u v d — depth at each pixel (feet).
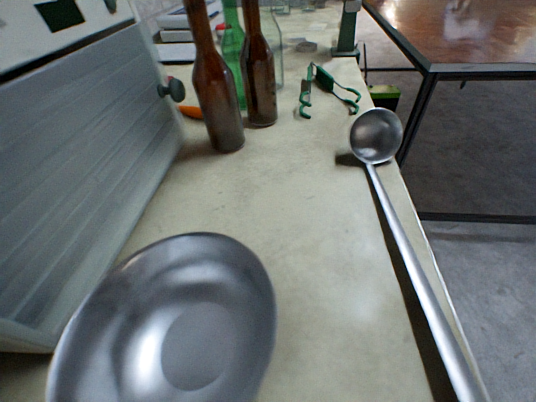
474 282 3.553
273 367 0.651
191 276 0.768
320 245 0.911
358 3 1.990
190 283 0.766
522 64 2.023
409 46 2.530
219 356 0.657
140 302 0.694
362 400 0.598
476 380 0.617
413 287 0.788
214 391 0.593
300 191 1.117
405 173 5.280
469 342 3.028
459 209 4.523
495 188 4.868
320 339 0.694
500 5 3.726
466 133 6.280
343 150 1.328
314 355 0.667
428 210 4.533
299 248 0.906
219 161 1.298
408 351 0.666
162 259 0.709
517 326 3.133
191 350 0.670
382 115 1.222
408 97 7.850
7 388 0.640
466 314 3.255
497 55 2.156
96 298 0.592
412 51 2.455
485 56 2.149
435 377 0.624
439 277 0.810
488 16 3.235
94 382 0.536
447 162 5.489
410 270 0.770
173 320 0.725
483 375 2.794
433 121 6.754
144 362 0.636
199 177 1.212
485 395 0.599
